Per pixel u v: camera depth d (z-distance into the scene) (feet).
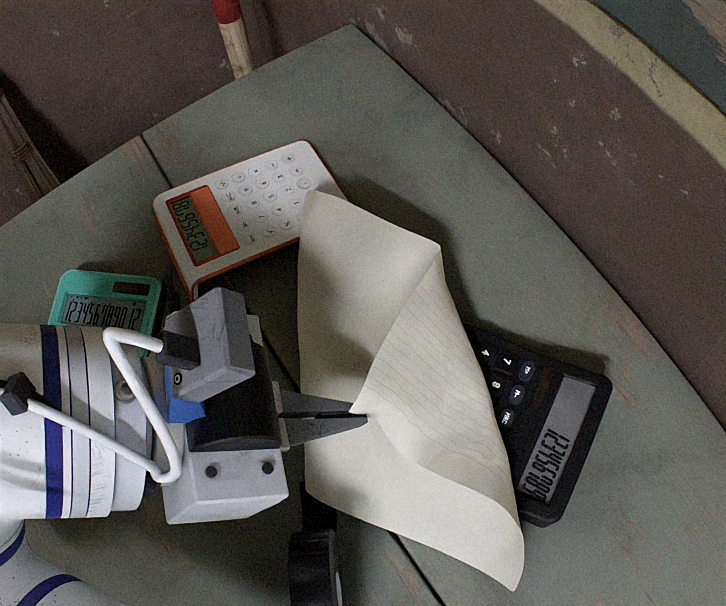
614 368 1.558
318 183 1.813
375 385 1.304
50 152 3.030
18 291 1.791
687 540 1.358
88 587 0.971
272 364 1.633
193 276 1.642
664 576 1.329
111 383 0.913
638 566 1.349
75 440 0.860
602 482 1.443
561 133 1.498
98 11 2.550
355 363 1.505
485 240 1.735
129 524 1.484
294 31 2.766
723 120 0.987
